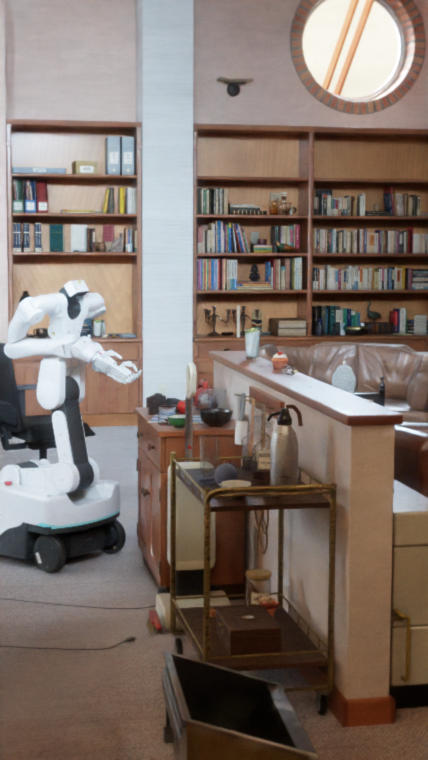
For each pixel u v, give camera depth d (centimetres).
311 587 453.8
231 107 1116.1
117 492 632.1
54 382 607.6
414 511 419.8
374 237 1118.5
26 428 760.7
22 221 1089.7
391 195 1117.2
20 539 605.8
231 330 1137.6
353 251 1116.1
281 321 1103.9
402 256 1122.7
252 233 1114.4
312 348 1004.1
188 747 341.3
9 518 611.4
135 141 1077.3
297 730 366.4
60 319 604.0
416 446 490.0
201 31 1103.4
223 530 553.5
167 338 1081.6
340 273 1115.6
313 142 1093.8
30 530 601.8
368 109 1139.6
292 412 476.7
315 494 424.7
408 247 1125.7
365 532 407.6
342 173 1142.3
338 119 1136.8
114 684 450.6
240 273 1133.5
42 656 480.6
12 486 621.5
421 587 422.3
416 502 434.1
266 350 963.3
